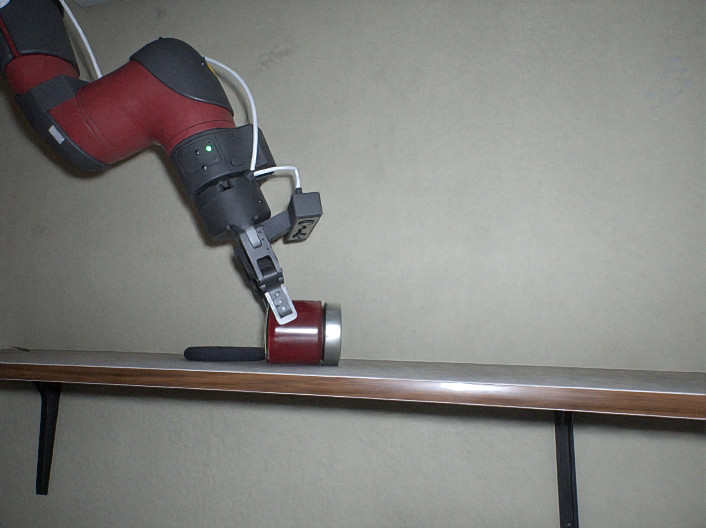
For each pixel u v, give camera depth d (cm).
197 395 71.8
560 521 56.2
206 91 49.8
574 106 63.6
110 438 74.6
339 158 71.6
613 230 59.9
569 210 61.6
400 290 65.9
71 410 77.3
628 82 62.2
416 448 62.1
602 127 62.2
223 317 72.7
